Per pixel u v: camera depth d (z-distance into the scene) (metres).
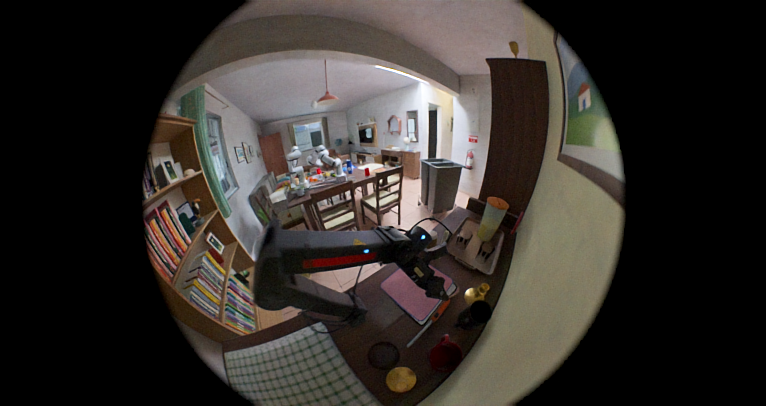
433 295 0.280
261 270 0.098
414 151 3.212
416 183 3.429
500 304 0.280
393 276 0.499
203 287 0.196
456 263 0.515
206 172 0.523
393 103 3.320
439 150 3.821
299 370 0.145
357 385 0.141
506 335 0.128
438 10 0.355
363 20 0.547
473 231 0.668
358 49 0.747
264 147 3.821
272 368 0.115
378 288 0.457
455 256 0.526
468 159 2.319
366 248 0.207
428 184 2.050
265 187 1.927
